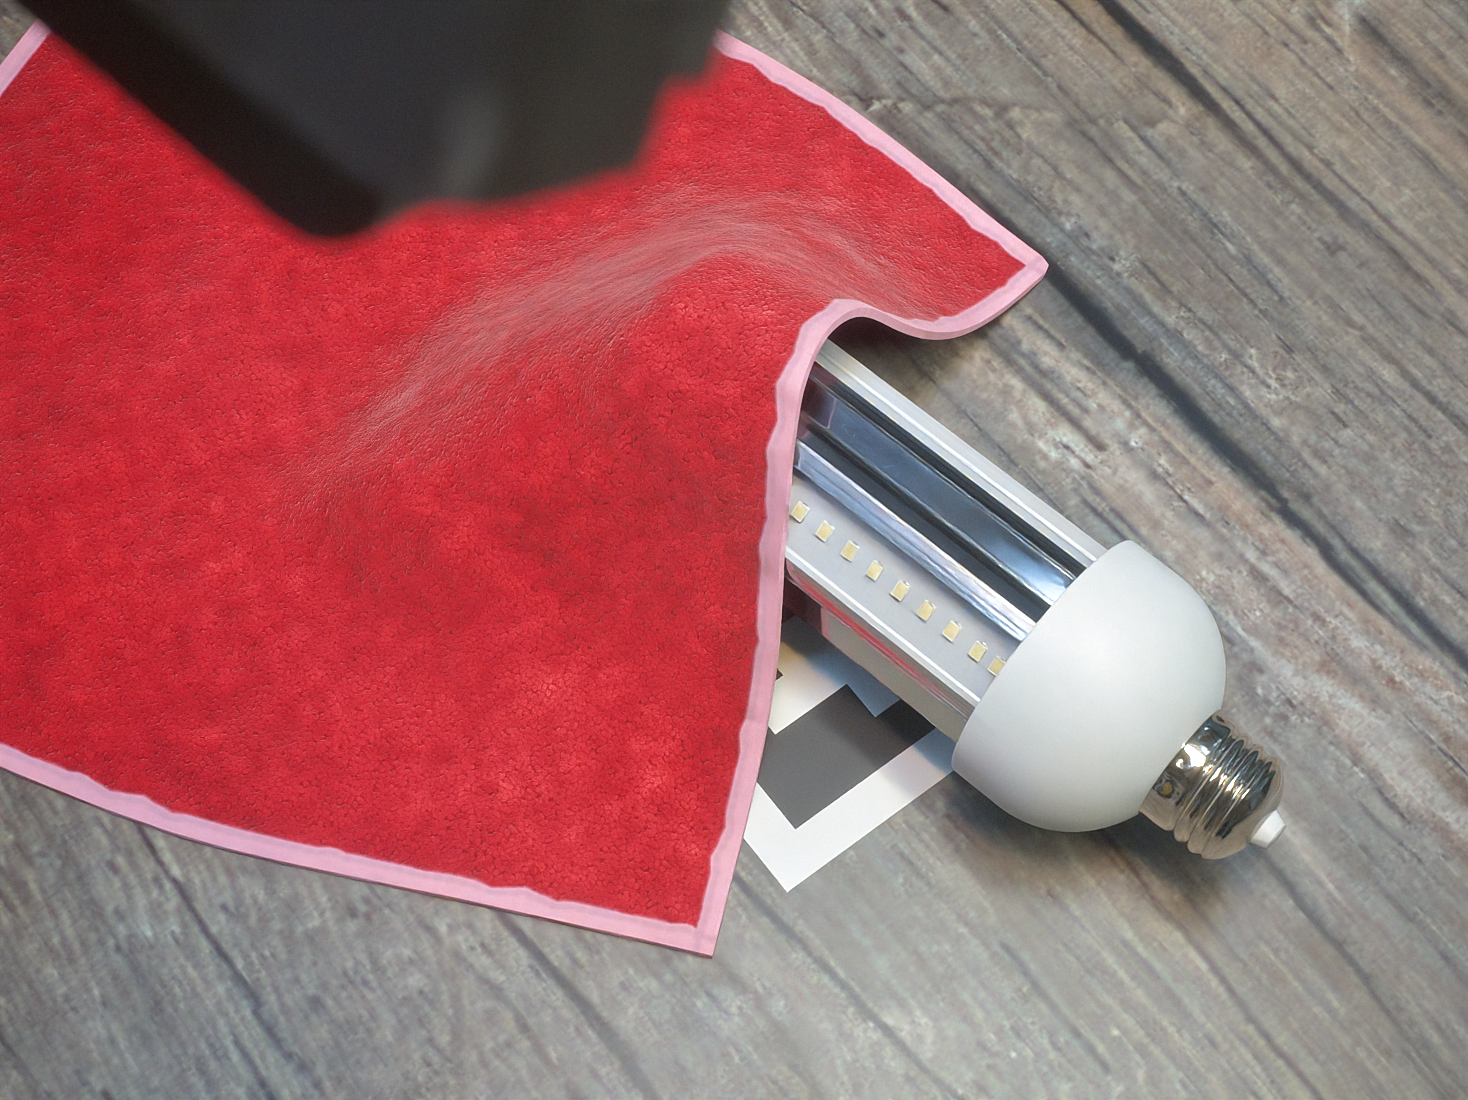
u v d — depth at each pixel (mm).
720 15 101
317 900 554
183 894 555
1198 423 608
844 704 575
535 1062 539
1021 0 662
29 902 553
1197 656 524
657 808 560
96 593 583
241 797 562
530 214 629
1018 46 656
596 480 556
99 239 625
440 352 599
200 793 562
